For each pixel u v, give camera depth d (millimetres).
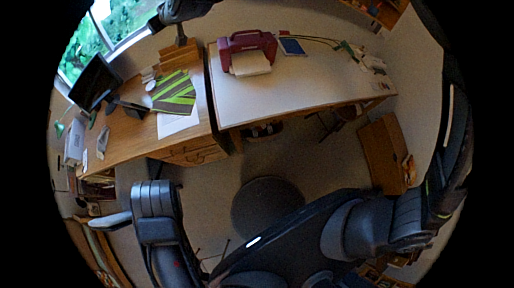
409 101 797
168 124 505
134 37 388
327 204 250
